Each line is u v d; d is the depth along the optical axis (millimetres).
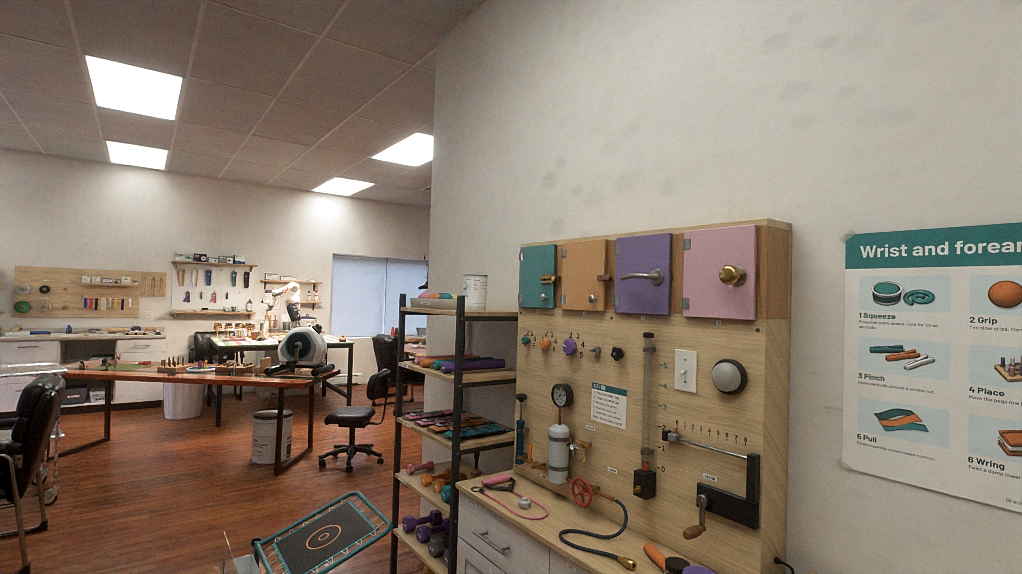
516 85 2341
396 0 2617
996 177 1001
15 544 2822
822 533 1230
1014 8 987
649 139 1709
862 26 1205
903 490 1103
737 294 1278
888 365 1132
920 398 1083
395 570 2355
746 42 1442
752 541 1235
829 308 1240
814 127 1285
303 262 7672
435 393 2847
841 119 1235
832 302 1236
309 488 3805
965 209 1039
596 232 1891
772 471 1251
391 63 3345
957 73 1057
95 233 6201
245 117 4482
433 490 2161
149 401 6118
